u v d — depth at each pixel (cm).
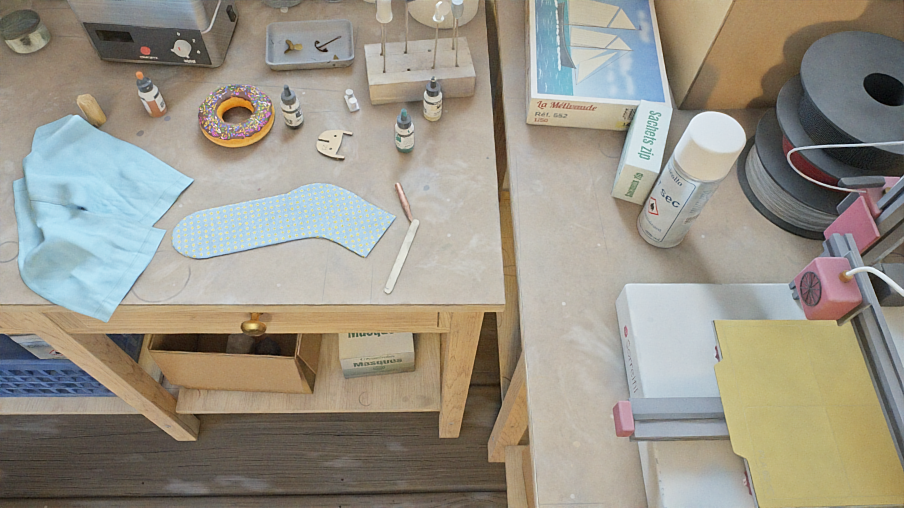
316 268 81.8
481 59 102.4
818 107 73.7
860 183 62.1
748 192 91.2
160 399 126.2
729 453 66.4
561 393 75.2
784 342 67.5
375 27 104.9
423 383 139.5
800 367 66.2
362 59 101.0
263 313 88.1
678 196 76.7
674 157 74.6
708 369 71.0
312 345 125.8
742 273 84.8
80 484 140.9
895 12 85.1
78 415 148.5
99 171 86.8
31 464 142.5
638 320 73.6
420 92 95.7
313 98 96.4
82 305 77.4
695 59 92.3
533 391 75.1
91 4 87.9
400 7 107.7
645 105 89.0
